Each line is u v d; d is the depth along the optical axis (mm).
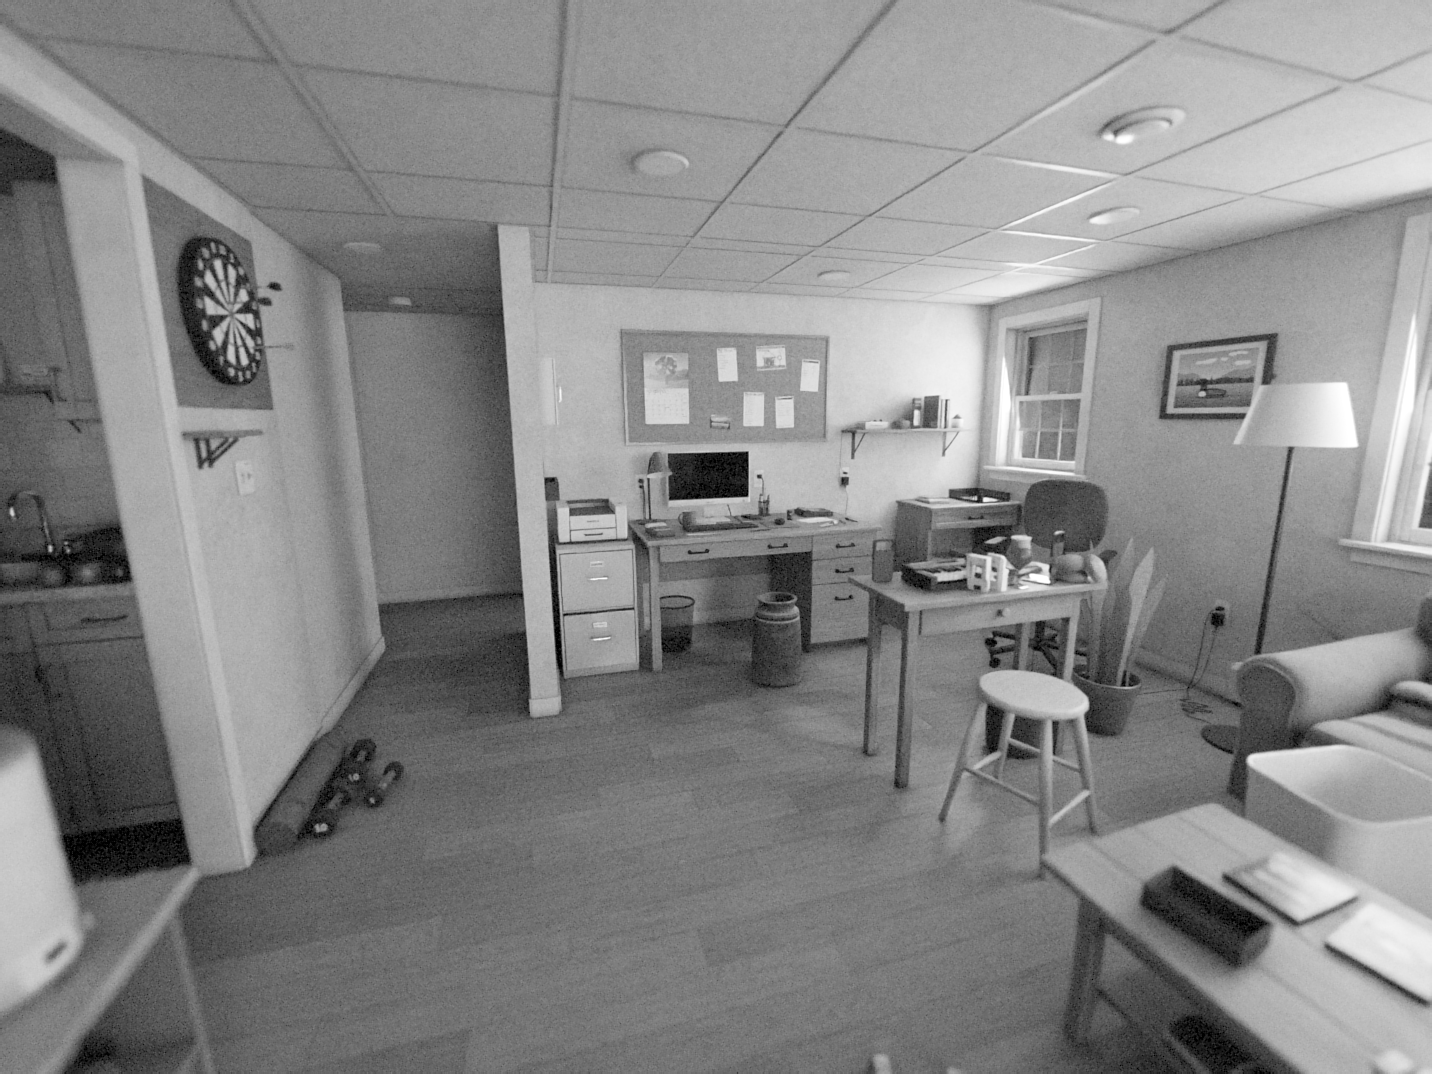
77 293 1865
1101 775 2329
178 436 1662
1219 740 2524
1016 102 1523
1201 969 1025
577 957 1559
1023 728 2410
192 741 1764
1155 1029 1210
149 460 1613
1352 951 1035
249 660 2008
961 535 4531
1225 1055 1090
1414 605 2269
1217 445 2924
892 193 2150
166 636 1697
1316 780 1590
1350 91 1451
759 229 2552
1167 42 1264
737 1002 1433
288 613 2339
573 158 1837
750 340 3875
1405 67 1344
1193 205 2266
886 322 4132
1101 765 2396
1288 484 2313
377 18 1176
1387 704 1938
